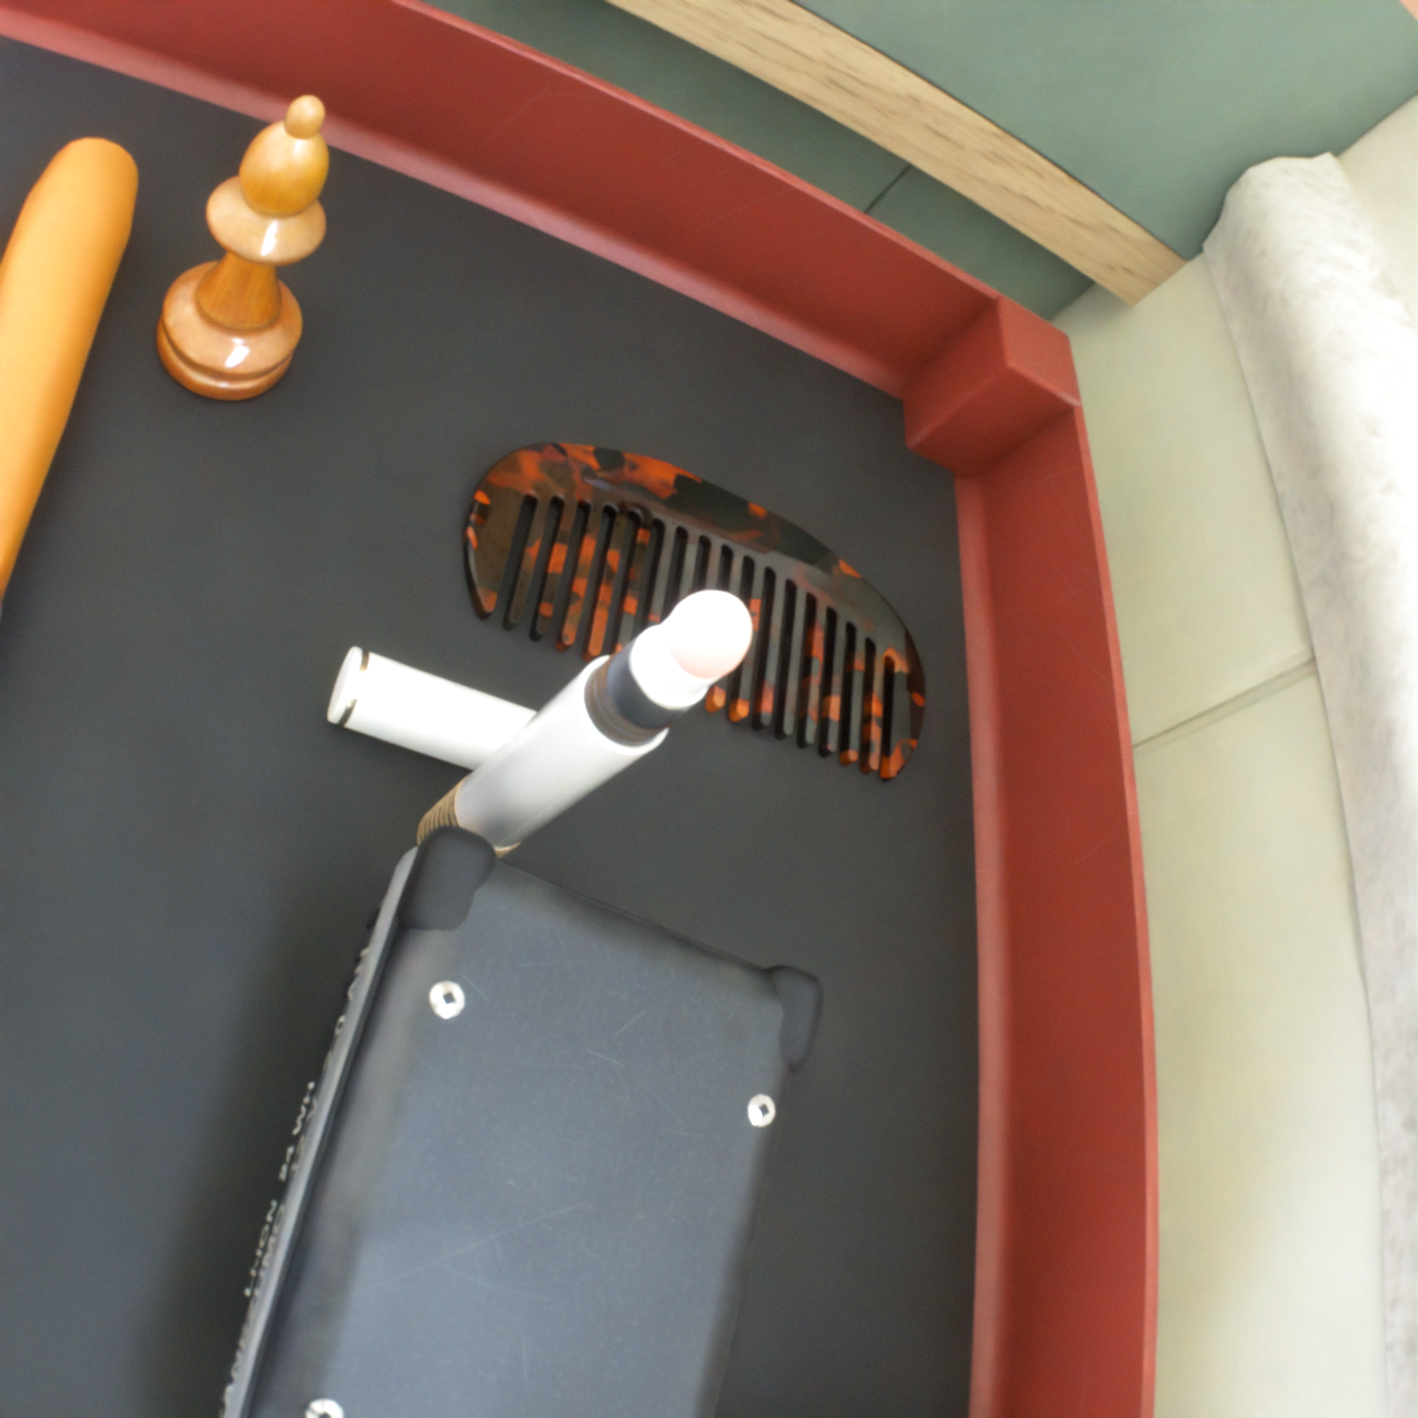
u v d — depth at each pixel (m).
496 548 0.234
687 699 0.144
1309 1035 0.244
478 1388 0.134
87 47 0.233
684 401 0.285
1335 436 0.267
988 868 0.277
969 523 0.326
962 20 0.288
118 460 0.202
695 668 0.136
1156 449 0.351
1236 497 0.315
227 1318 0.155
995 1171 0.242
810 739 0.257
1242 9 0.267
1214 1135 0.258
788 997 0.180
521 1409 0.136
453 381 0.251
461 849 0.161
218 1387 0.149
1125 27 0.281
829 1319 0.208
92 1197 0.153
